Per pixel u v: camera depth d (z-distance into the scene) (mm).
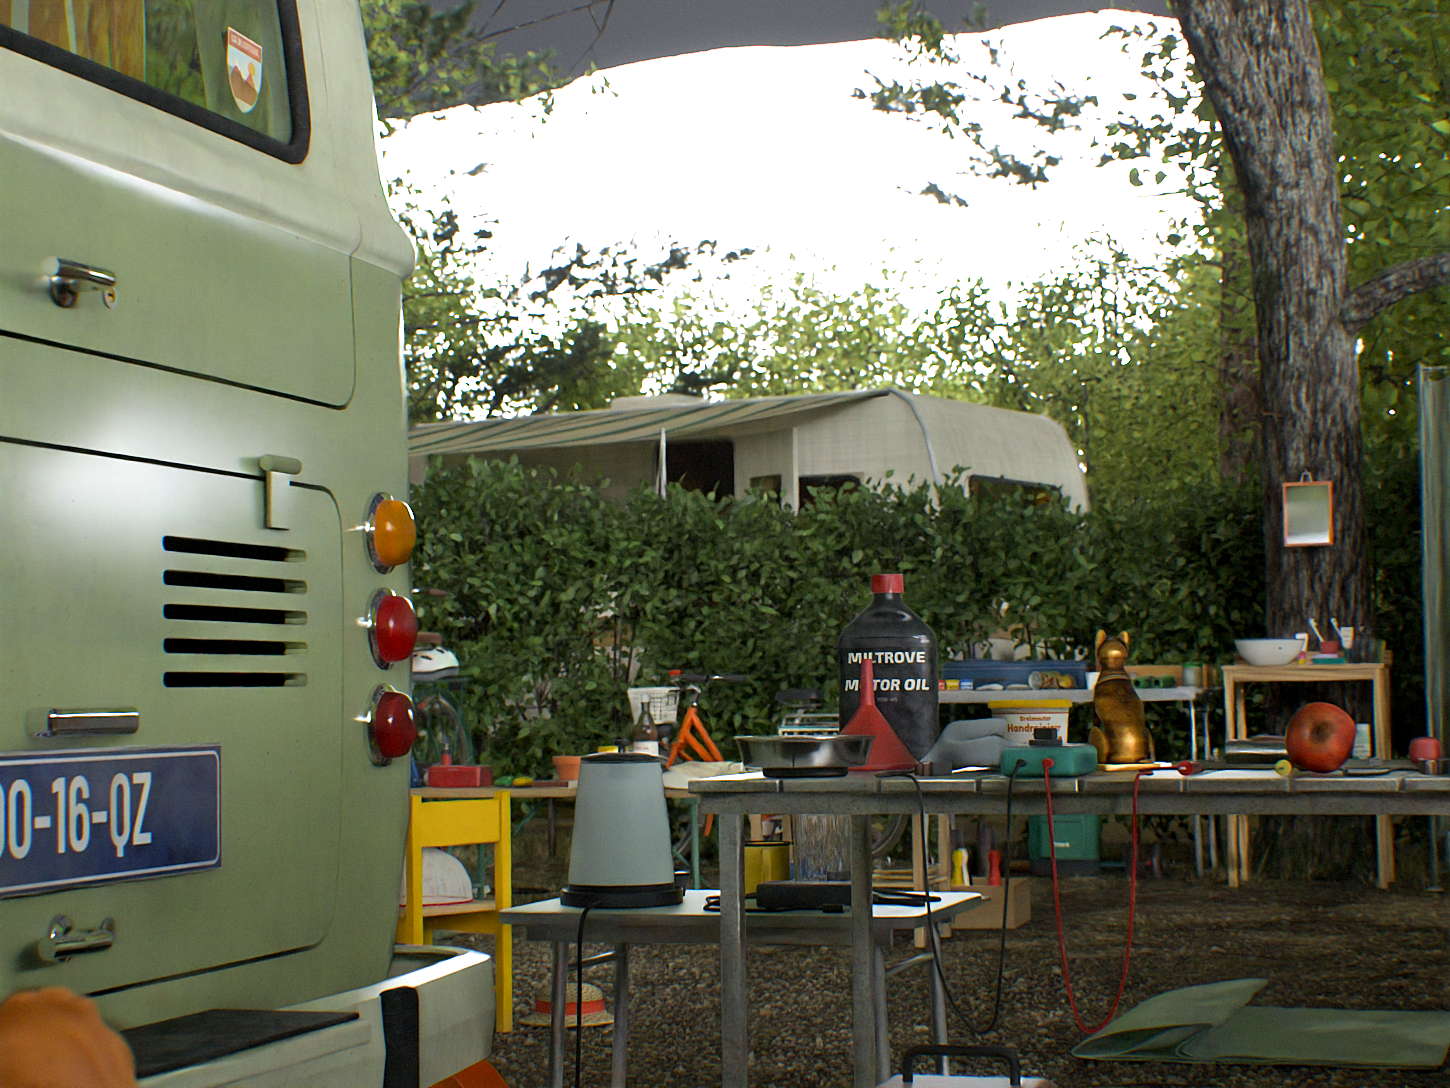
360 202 2937
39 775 2242
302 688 2721
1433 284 10477
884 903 4040
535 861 12270
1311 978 6930
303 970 2749
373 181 2997
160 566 2447
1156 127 14422
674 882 4106
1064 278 32541
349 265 2885
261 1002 2666
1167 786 2714
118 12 2871
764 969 7415
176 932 2479
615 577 12228
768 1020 6261
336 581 2808
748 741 2890
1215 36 10459
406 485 3014
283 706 2679
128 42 2879
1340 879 10383
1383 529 11117
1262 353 10734
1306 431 10562
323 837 2770
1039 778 2757
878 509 11835
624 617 12329
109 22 2799
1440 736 10302
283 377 2708
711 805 2874
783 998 6710
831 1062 5528
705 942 3937
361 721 2864
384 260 2963
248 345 2636
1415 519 11238
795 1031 6022
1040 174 21401
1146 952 7706
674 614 12306
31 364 2259
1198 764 2844
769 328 44959
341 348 2851
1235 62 10484
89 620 2328
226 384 2628
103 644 2349
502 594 12264
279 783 2670
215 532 2550
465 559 12419
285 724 2684
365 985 2921
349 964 2864
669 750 11976
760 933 3913
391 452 2969
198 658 2510
